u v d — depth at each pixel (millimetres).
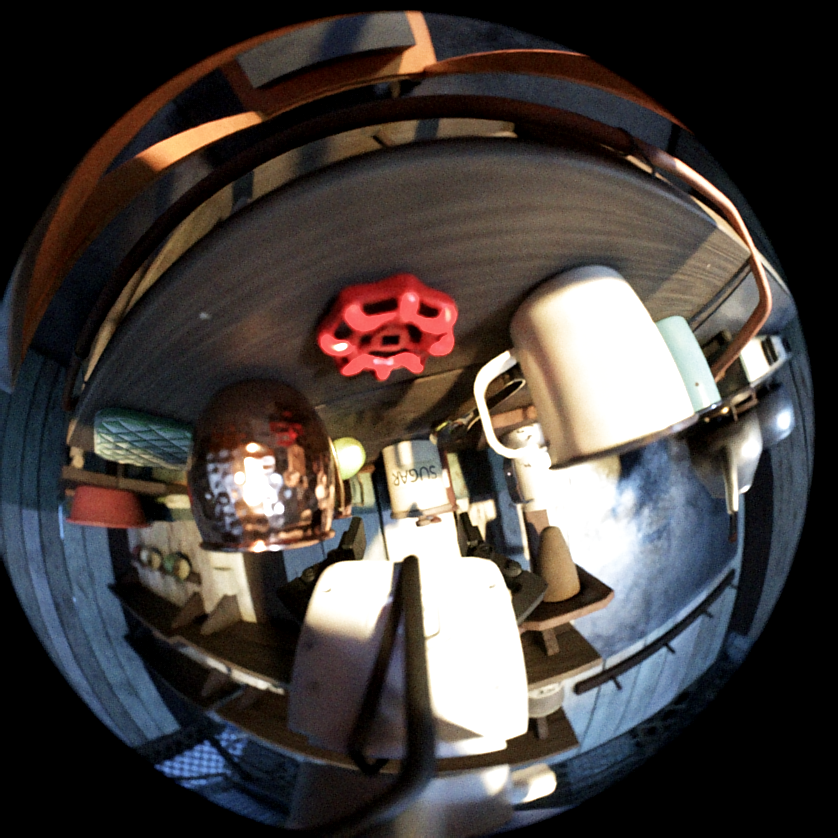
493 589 98
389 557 549
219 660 320
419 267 82
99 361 79
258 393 116
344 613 91
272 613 564
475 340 137
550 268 83
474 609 88
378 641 76
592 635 366
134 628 554
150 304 58
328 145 253
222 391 116
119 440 127
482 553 140
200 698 324
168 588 670
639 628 318
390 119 52
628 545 410
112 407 97
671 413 54
